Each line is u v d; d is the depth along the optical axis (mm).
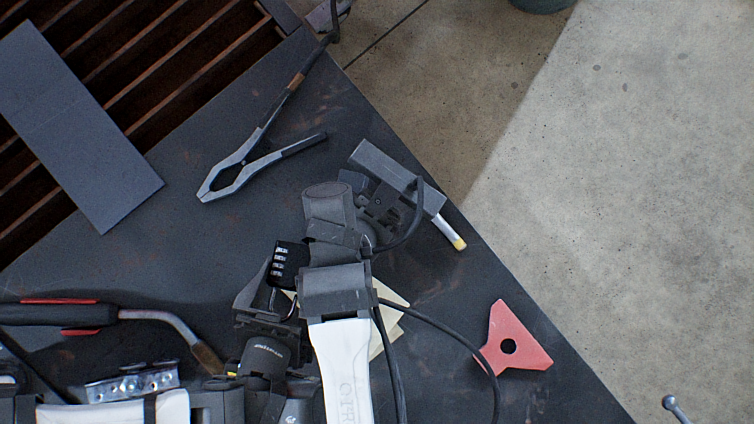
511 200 2345
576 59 2353
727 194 2346
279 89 1497
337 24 2023
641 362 2337
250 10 1697
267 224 1492
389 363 1136
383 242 1242
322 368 1065
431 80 2351
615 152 2348
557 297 2340
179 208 1492
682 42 2355
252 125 1496
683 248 2343
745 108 2351
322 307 1071
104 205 1487
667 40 2355
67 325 1459
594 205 2345
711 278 2342
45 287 1489
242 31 1696
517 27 2354
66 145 1489
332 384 1060
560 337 1489
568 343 1489
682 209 2345
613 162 2348
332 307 1071
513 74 2352
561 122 2349
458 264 1492
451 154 2347
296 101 1497
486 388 1487
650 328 2338
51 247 1490
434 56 2352
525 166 2347
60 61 1492
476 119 2349
